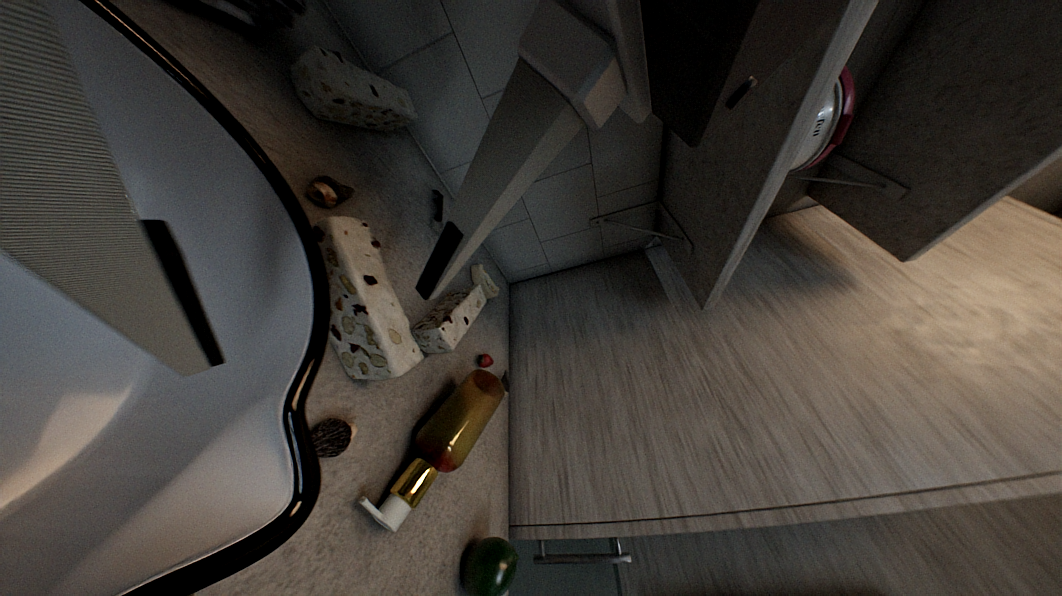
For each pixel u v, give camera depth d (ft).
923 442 0.900
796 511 0.919
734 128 0.787
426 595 0.649
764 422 1.119
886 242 1.242
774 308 1.406
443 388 0.977
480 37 0.912
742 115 0.737
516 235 1.781
